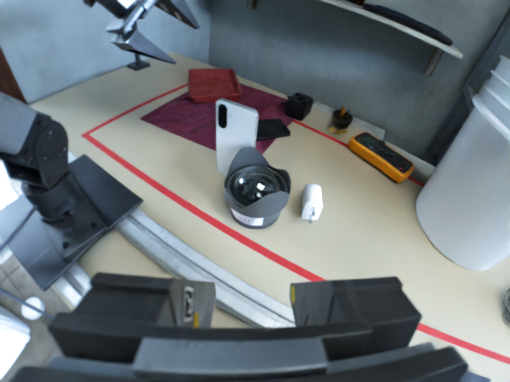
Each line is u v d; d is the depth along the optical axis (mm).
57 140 207
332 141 658
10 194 240
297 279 378
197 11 1055
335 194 528
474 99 403
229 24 1162
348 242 455
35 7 424
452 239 469
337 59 1122
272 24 1100
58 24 514
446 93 1041
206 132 536
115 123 466
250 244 392
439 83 1025
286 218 449
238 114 366
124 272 289
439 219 484
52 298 656
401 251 478
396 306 74
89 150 394
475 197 404
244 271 359
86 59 677
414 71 1034
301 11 1018
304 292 115
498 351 379
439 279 458
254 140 395
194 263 305
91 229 257
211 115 584
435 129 1169
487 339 392
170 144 478
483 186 386
